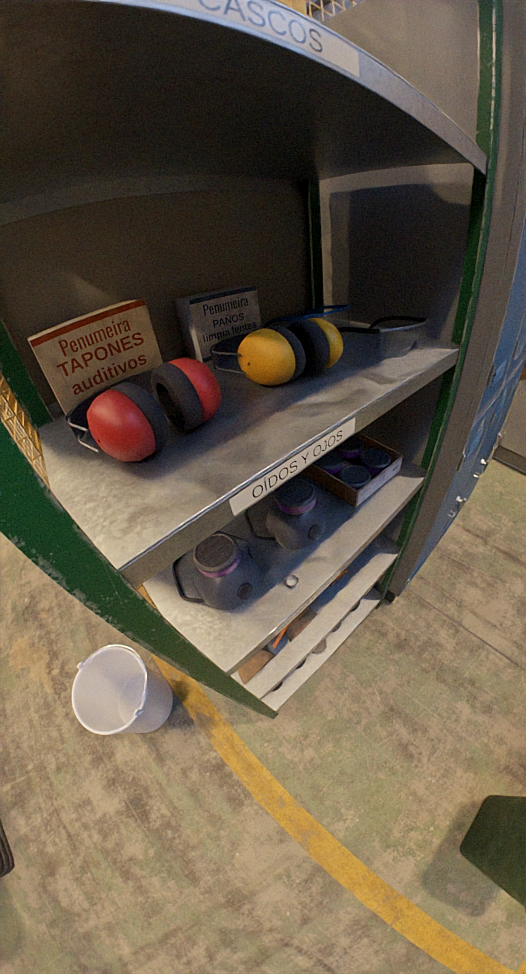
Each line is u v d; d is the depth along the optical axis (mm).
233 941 386
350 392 343
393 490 662
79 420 316
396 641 1129
